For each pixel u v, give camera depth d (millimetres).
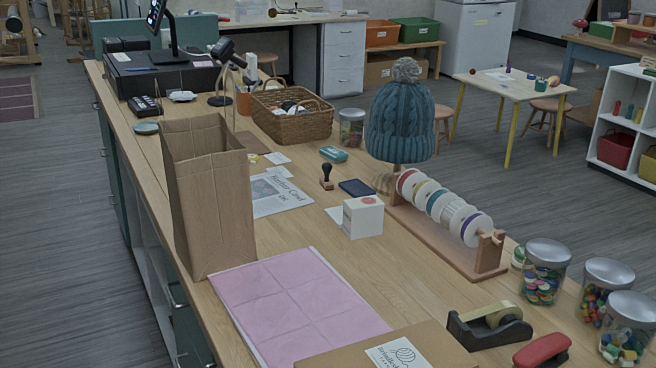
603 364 970
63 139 4258
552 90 3890
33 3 8572
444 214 1238
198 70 2284
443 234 1323
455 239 1303
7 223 3126
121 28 2746
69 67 6131
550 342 938
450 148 4274
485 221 1192
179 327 1563
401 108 1396
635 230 3217
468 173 3870
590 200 3545
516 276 1200
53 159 3921
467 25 5777
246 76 2498
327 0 5227
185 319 1430
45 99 5114
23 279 2666
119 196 2621
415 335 894
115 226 3124
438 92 5600
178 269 1204
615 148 3801
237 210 1136
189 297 1139
